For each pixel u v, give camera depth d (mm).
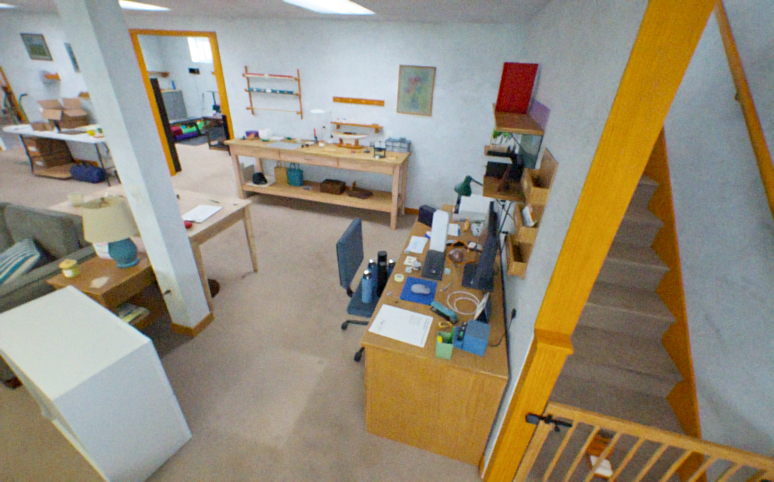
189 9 3575
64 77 5190
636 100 799
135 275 2152
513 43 3444
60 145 5769
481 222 2632
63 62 5064
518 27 3371
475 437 1651
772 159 1405
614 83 852
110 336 1469
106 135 1798
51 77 5123
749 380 1339
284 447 1802
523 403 1283
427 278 2015
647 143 833
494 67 3588
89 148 5753
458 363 1452
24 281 2004
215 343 2423
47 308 1606
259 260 3426
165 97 9104
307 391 2110
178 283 2245
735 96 1571
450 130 4012
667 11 713
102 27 1557
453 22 3489
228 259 3416
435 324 1663
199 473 1672
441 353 1458
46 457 1705
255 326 2593
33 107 5659
